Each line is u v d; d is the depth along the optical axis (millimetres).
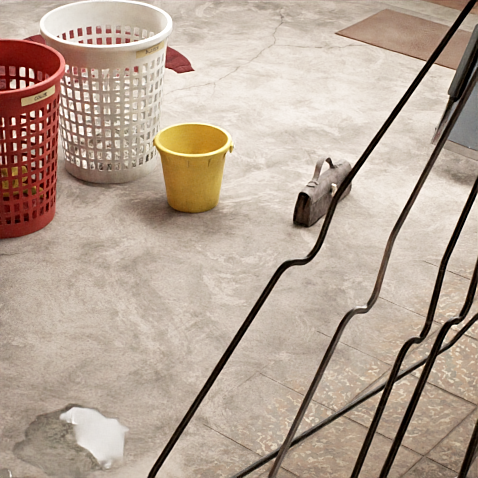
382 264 429
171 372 3205
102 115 3938
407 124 4510
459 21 444
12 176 3656
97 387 3146
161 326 3383
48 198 3804
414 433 3008
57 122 3734
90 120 4295
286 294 3528
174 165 3832
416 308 3477
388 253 428
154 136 3909
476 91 4071
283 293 3533
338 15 5464
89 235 3797
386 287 3568
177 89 4751
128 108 4289
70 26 4122
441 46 440
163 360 3249
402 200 4016
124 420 3034
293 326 3391
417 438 2992
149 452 2934
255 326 3389
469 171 4197
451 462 2918
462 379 3196
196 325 3389
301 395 3132
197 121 4507
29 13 5433
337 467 2898
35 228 3803
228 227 3850
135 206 3957
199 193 3881
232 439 2979
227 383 3168
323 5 5570
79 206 3952
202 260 3681
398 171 4190
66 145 4227
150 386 3153
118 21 4167
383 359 3267
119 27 5303
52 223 3857
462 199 4027
